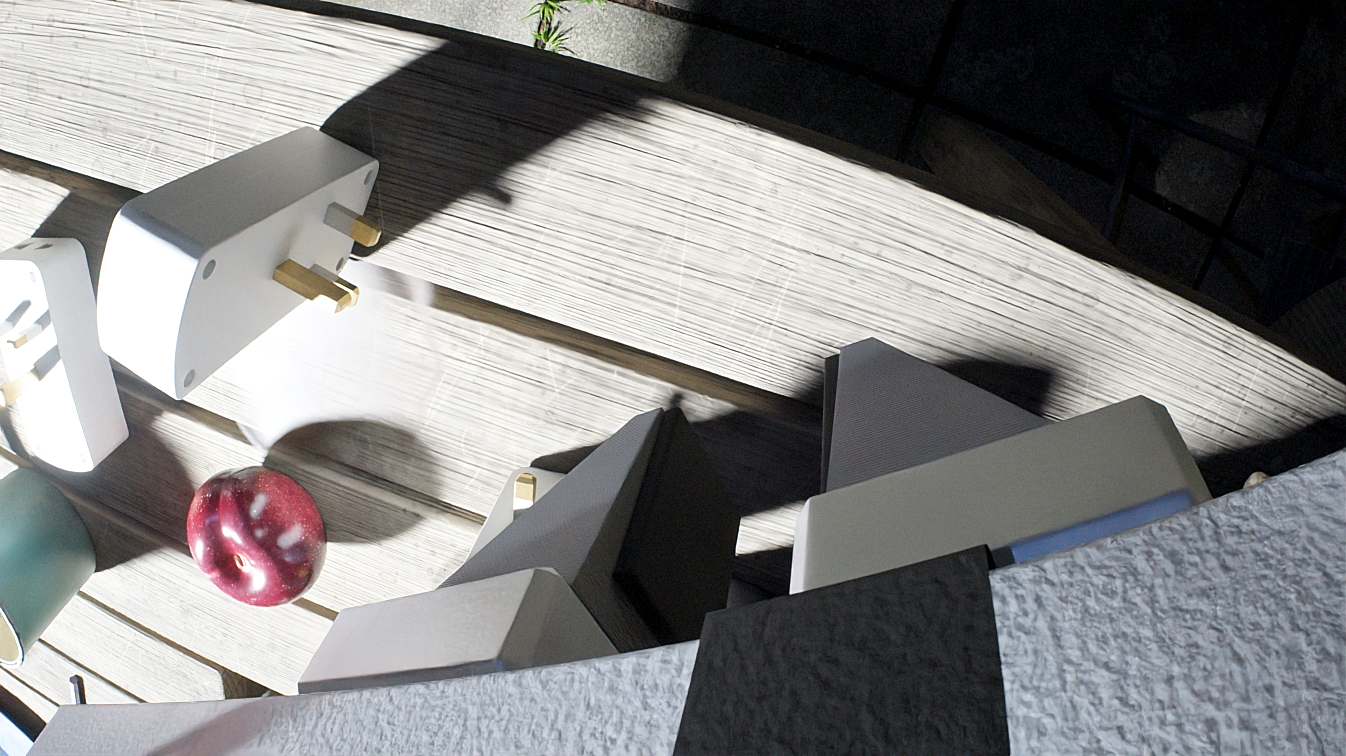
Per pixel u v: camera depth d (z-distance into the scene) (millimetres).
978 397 59
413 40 233
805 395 267
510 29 921
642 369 275
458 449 300
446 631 58
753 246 247
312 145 234
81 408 294
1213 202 856
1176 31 775
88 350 296
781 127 235
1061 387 249
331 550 337
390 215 261
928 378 66
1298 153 797
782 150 232
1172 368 239
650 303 261
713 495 89
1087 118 849
